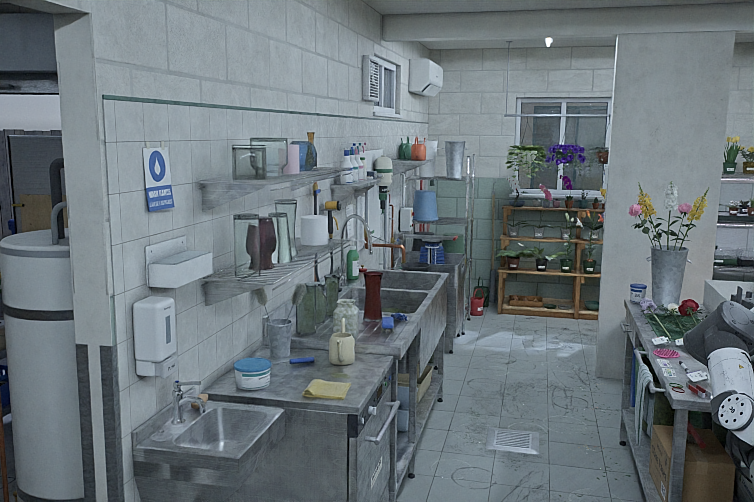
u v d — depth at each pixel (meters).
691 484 3.024
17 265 2.369
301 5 3.577
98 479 2.190
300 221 3.687
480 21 5.142
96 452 2.175
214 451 2.193
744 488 3.055
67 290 2.367
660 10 4.867
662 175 5.052
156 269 2.243
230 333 2.902
